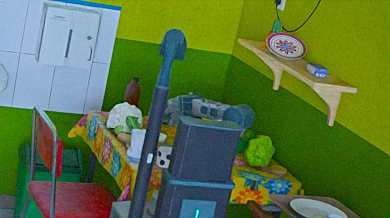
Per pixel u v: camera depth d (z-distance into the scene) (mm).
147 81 4374
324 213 3002
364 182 3211
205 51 4440
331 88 3275
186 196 2655
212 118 2969
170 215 2659
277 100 3957
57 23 3948
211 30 4412
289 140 3809
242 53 4375
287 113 3852
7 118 4153
